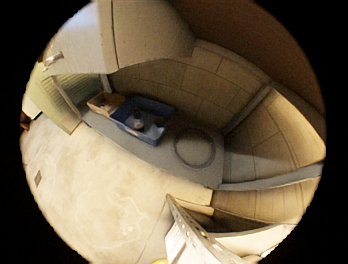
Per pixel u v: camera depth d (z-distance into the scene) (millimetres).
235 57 283
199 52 376
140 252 224
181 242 174
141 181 586
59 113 413
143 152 543
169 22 84
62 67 67
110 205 407
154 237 287
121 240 255
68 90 440
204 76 493
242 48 159
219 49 290
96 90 838
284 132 204
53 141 473
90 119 601
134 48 74
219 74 438
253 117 475
